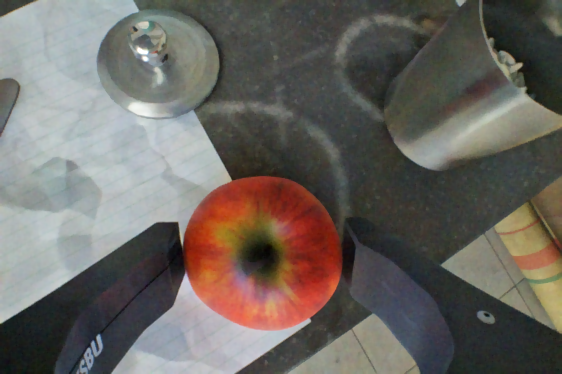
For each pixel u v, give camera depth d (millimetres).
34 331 66
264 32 182
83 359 70
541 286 964
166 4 176
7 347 61
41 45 161
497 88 109
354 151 178
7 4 162
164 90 159
